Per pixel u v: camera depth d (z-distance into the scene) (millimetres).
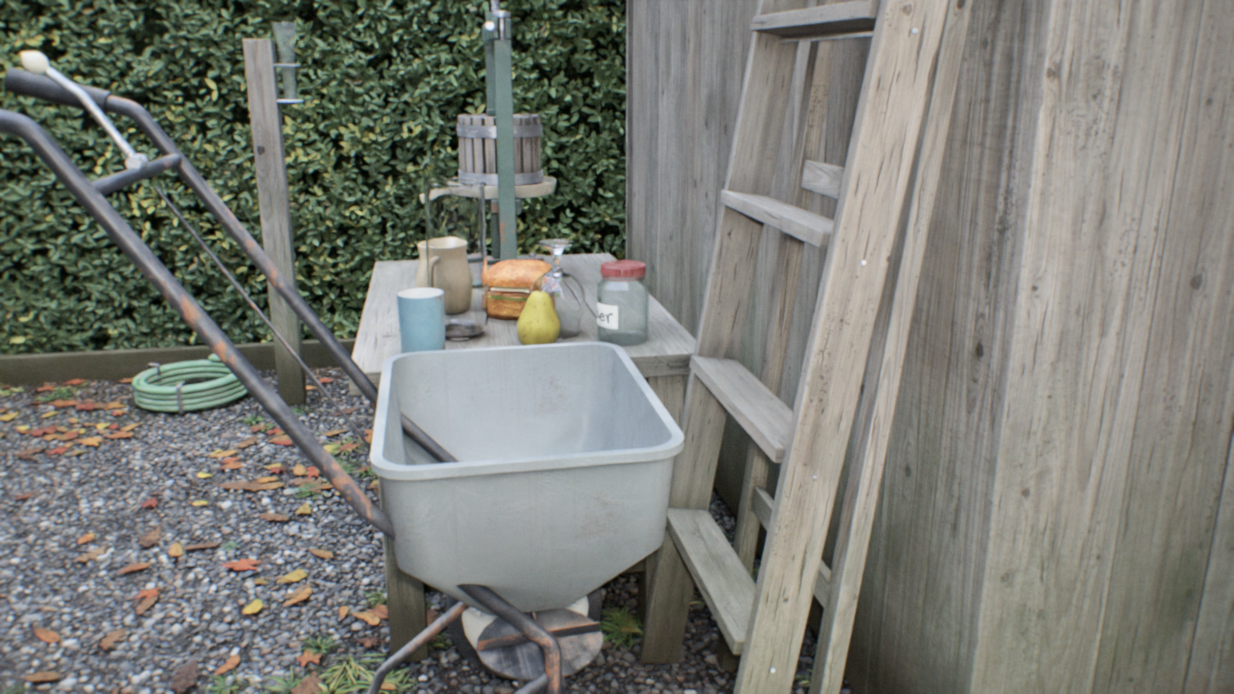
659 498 1042
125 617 1719
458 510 993
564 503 1015
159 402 2701
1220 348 1077
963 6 991
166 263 3184
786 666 1147
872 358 1109
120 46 2942
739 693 1146
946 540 1189
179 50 2963
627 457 1002
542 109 3281
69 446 2474
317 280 3204
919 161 1030
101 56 2945
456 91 3114
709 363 1404
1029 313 996
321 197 3117
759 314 1831
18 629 1685
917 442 1247
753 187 1383
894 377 1094
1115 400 1066
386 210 3150
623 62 3315
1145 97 973
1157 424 1088
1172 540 1139
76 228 3112
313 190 3124
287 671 1567
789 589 1118
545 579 1082
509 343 1545
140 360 3023
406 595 1547
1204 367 1080
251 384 938
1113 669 1176
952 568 1178
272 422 2660
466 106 3231
